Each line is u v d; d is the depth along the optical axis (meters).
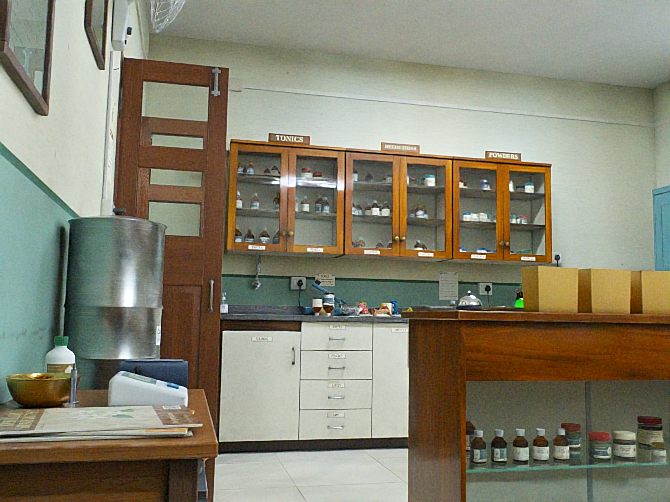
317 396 4.358
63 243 1.790
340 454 4.268
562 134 5.527
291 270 4.887
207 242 3.053
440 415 2.162
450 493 2.058
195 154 3.079
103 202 2.527
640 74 5.446
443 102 5.303
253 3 4.326
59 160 1.688
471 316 2.015
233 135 4.884
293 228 4.623
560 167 5.493
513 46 4.934
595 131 5.604
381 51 5.069
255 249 4.548
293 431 4.300
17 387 1.160
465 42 4.877
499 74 5.445
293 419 4.308
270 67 5.000
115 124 2.903
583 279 2.218
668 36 4.714
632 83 5.655
